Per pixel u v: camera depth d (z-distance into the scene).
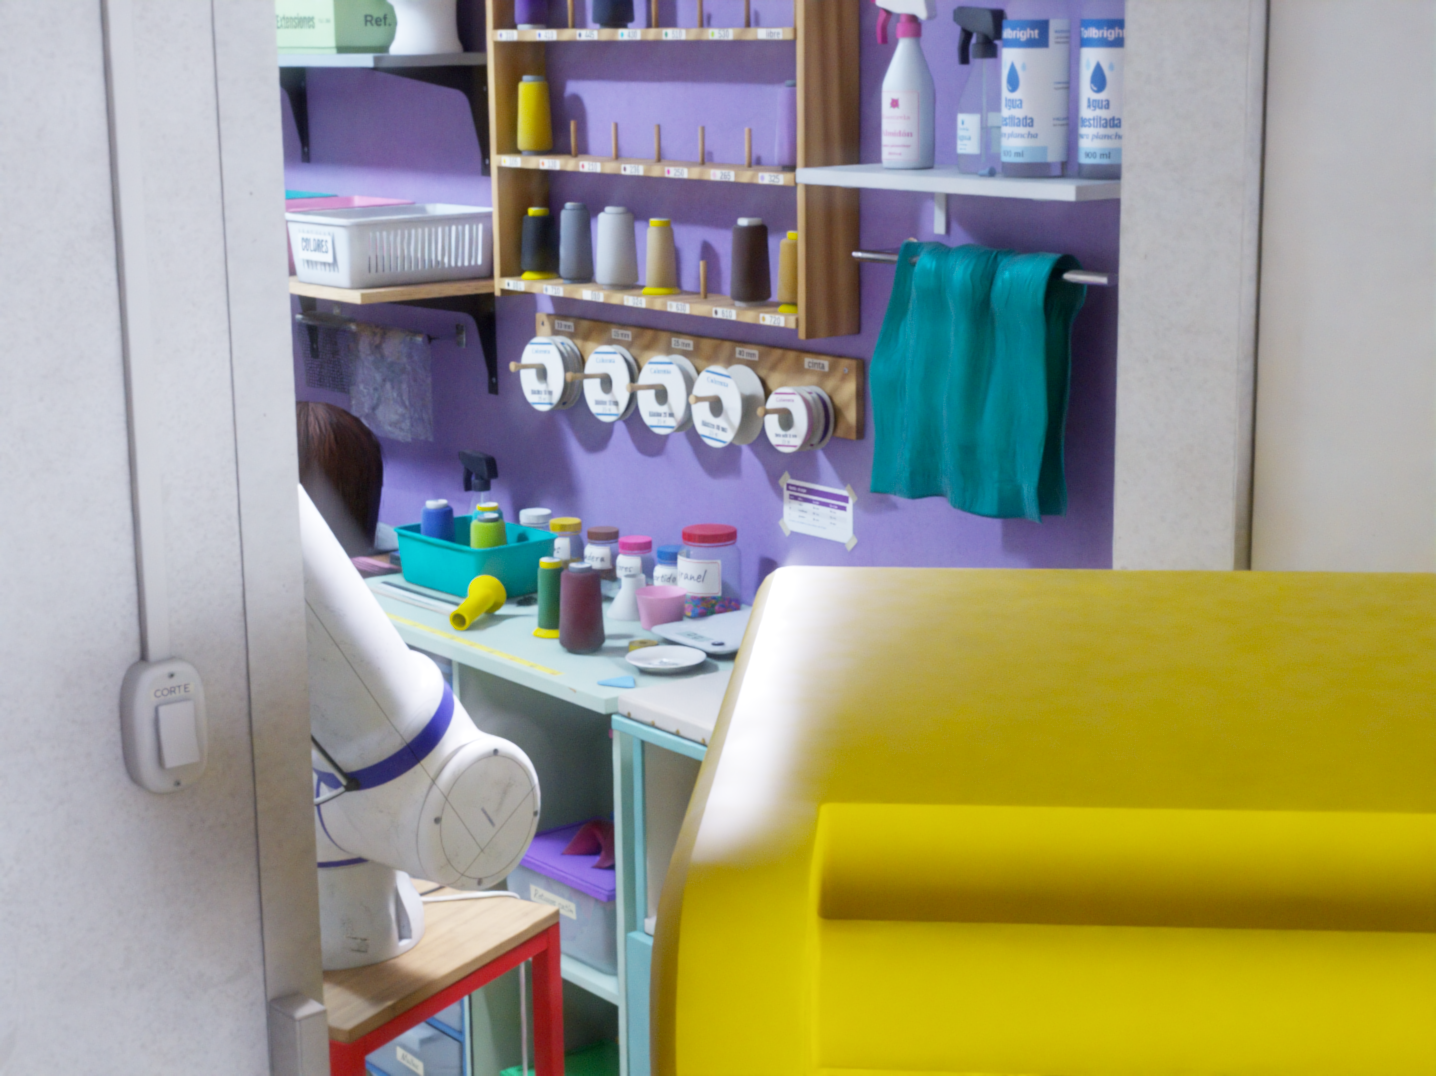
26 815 1.502
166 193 1.496
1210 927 1.210
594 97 3.711
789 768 1.265
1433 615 1.545
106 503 1.503
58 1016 1.537
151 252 1.496
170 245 1.503
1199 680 1.411
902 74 3.002
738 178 3.303
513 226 3.804
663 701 3.005
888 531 3.319
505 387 4.017
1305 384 2.128
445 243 4.058
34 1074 1.533
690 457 3.647
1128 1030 1.094
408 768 2.368
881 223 3.244
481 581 3.528
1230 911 1.207
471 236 3.909
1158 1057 1.099
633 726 3.020
